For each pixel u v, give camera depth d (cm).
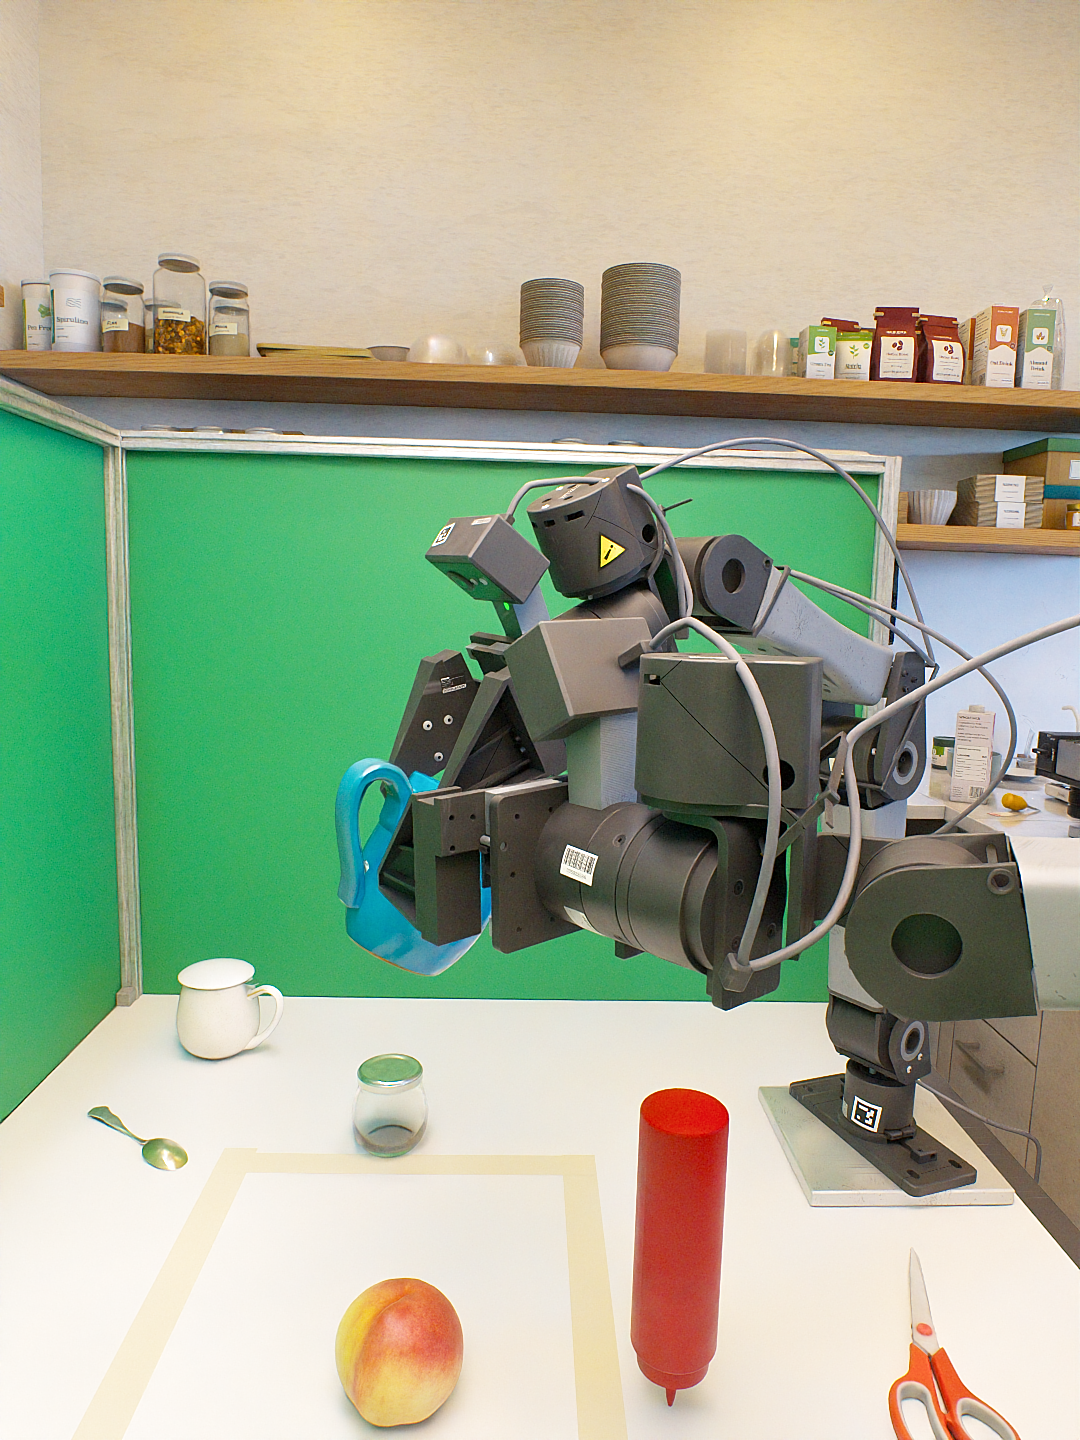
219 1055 102.2
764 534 115.3
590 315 241.2
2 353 208.6
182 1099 95.2
